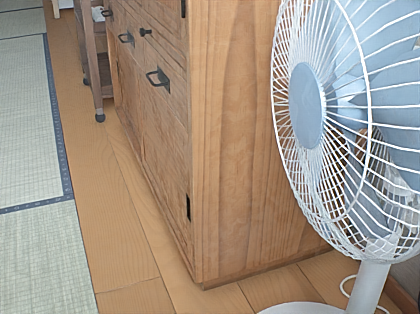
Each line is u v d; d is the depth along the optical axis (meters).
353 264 0.989
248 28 0.630
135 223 1.122
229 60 0.646
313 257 1.012
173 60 0.704
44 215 1.147
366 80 0.320
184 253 0.924
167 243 1.057
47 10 3.379
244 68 0.662
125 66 1.331
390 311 0.866
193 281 0.951
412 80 0.324
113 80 1.511
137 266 0.989
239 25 0.623
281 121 0.742
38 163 1.375
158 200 1.089
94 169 1.344
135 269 0.981
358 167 0.426
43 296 0.906
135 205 1.188
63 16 3.168
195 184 0.741
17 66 2.201
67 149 1.451
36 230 1.093
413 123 0.341
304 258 1.002
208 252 0.838
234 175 0.763
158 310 0.880
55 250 1.031
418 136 0.340
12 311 0.866
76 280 0.949
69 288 0.928
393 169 0.511
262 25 0.636
